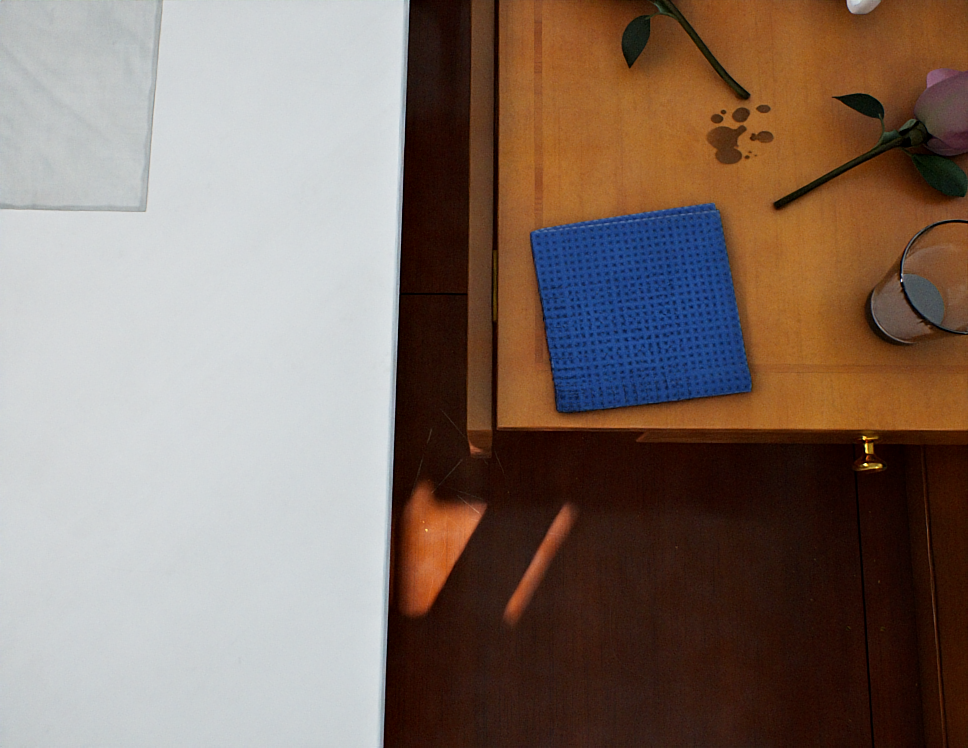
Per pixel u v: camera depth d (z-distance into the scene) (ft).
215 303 2.113
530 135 2.546
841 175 2.521
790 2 2.615
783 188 2.515
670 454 4.751
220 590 1.998
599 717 4.521
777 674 4.554
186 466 2.047
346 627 1.983
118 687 1.963
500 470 4.740
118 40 2.229
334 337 2.098
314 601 1.993
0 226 2.149
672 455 4.750
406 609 4.617
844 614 4.605
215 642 1.979
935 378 2.419
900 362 2.427
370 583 2.000
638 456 4.750
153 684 1.964
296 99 2.203
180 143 2.184
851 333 2.442
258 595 1.996
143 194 2.159
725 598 4.621
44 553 2.014
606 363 2.396
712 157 2.532
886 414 2.402
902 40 2.592
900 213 2.501
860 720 4.514
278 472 2.043
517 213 2.505
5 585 2.002
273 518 2.025
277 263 2.130
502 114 2.557
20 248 2.139
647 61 2.584
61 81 2.211
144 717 1.952
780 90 2.567
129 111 2.196
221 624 1.985
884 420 2.400
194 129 2.190
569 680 4.553
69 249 2.138
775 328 2.445
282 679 1.964
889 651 4.572
